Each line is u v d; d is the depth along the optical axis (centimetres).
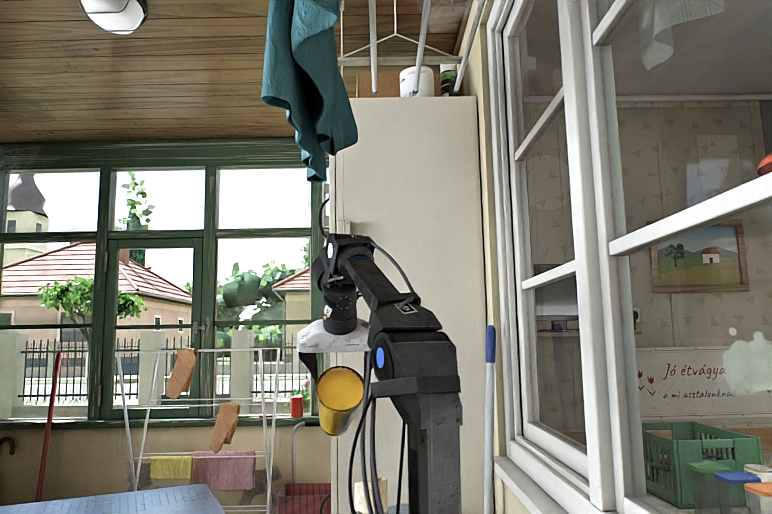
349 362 160.1
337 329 92.0
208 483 250.4
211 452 253.3
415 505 58.5
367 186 167.2
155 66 217.2
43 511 177.9
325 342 94.3
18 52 204.1
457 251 164.7
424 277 163.6
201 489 202.5
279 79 81.6
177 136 291.7
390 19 188.7
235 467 251.4
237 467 251.7
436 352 63.2
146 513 170.4
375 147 168.8
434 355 62.8
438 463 58.2
